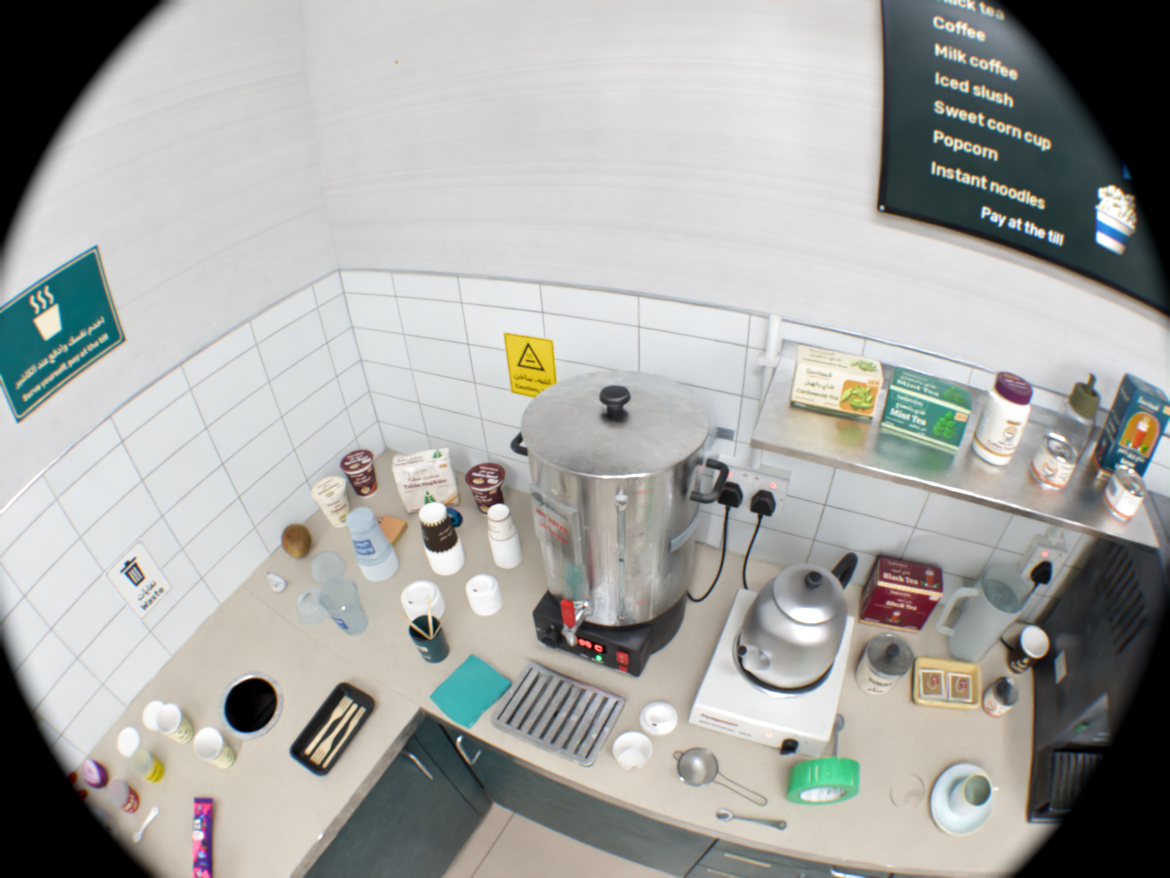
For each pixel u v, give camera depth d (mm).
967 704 761
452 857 1249
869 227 703
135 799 629
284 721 871
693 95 706
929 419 658
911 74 513
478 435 1362
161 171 726
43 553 635
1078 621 670
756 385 947
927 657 868
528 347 1132
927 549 949
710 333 933
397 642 1044
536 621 965
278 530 1260
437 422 1409
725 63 652
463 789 1229
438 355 1267
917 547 959
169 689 888
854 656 941
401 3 769
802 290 816
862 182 668
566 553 814
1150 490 557
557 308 1046
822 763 675
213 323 969
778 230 778
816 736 754
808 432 709
